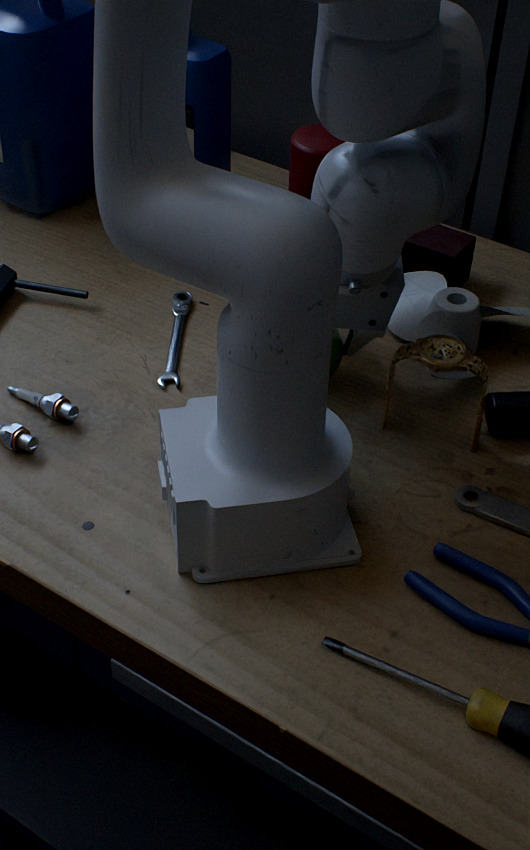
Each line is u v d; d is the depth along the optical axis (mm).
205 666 773
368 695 758
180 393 1001
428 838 705
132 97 697
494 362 1047
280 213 694
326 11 712
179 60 715
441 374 989
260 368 743
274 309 708
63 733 1534
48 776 1483
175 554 852
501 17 1123
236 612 810
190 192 715
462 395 1008
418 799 699
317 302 714
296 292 701
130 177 721
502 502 894
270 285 699
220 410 798
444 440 961
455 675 772
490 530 880
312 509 809
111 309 1098
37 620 964
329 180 799
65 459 931
